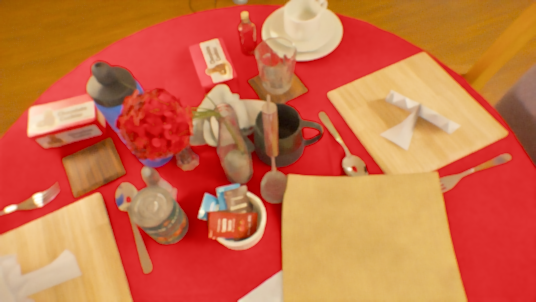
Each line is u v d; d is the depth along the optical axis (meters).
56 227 0.625
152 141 0.374
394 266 0.568
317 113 0.732
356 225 0.604
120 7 2.124
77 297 0.564
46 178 0.689
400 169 0.644
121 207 0.645
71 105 0.713
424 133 0.680
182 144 0.402
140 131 0.371
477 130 0.677
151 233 0.553
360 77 0.774
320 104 0.744
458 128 0.681
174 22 0.895
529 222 0.597
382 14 1.974
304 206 0.619
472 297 0.545
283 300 0.551
